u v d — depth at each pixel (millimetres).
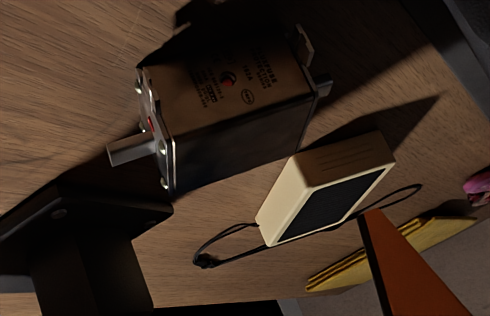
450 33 267
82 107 217
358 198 378
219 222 385
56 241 275
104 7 177
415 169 455
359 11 233
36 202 256
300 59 210
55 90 202
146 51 203
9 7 163
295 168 331
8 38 173
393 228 138
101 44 191
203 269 468
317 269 643
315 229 403
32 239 277
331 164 332
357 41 252
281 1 208
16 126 211
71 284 268
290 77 209
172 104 202
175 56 209
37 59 185
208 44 213
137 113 235
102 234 287
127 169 272
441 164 471
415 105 341
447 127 397
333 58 257
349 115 317
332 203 365
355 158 337
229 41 213
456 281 809
